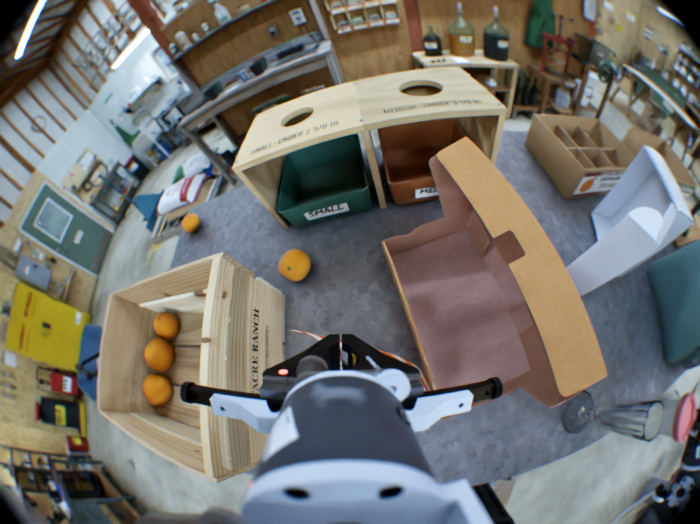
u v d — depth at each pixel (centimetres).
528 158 42.4
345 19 117.5
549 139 33.9
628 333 21.2
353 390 7.3
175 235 220.9
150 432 25.2
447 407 9.5
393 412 6.6
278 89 177.1
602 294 26.4
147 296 40.1
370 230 45.7
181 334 48.0
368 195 42.9
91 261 277.5
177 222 211.9
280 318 41.4
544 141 35.9
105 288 253.8
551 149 34.6
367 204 45.1
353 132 30.6
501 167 43.5
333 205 44.3
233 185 219.8
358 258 43.9
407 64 157.5
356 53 149.2
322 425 5.4
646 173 15.5
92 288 275.0
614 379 19.7
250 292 34.0
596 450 51.2
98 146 267.8
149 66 211.3
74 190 223.6
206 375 21.8
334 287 42.8
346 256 44.8
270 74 120.9
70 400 165.0
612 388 19.2
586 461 51.3
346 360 16.6
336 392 7.1
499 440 24.4
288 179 51.7
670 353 12.3
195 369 42.8
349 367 16.4
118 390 32.2
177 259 61.7
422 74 33.4
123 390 33.6
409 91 39.9
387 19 113.7
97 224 292.7
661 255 20.8
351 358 16.1
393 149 52.9
